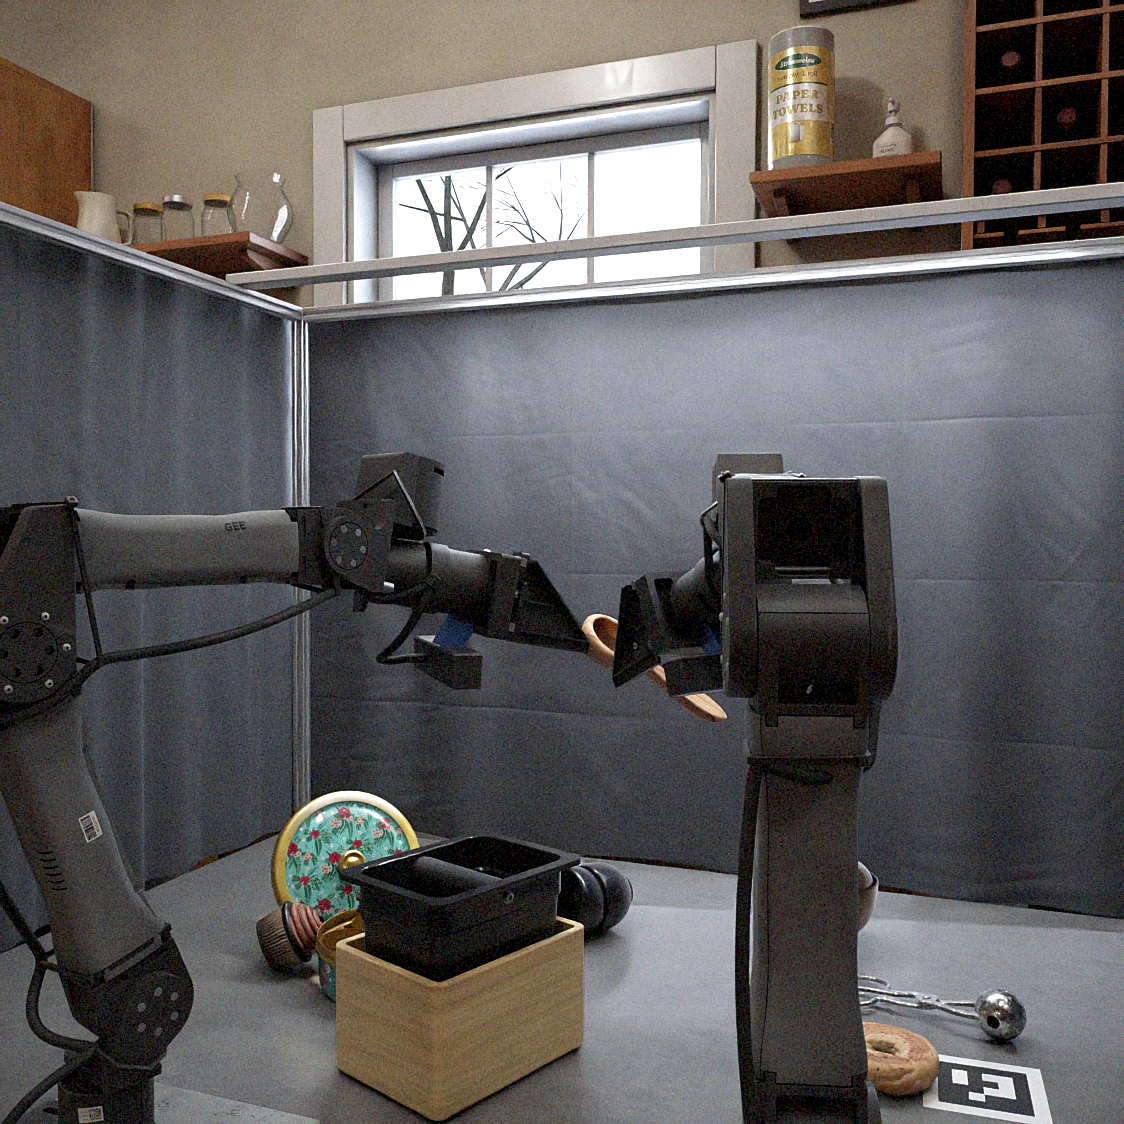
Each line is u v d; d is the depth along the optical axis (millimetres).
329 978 1027
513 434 1547
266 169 2644
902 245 2126
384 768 1630
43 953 725
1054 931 1221
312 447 1661
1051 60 1889
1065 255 1247
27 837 685
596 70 2319
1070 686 1286
